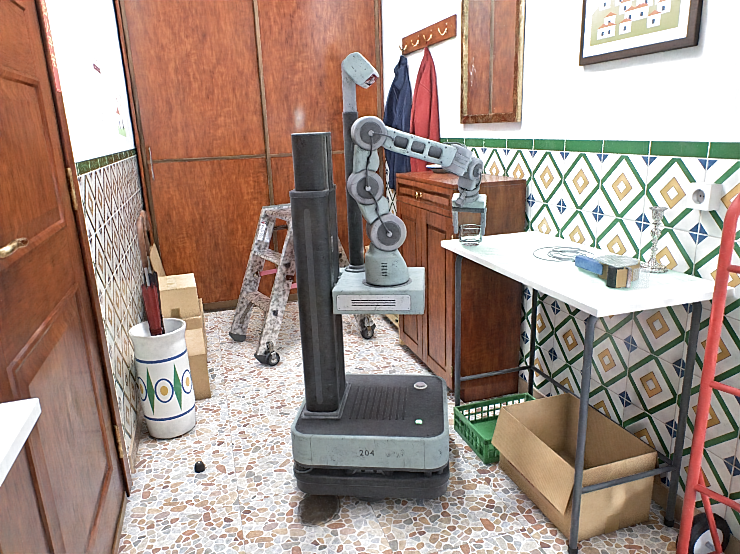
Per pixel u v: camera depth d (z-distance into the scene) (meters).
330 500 1.811
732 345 1.427
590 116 1.840
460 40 2.642
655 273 1.538
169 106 3.403
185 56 3.360
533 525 1.664
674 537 1.594
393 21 3.447
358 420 1.805
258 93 3.536
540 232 2.164
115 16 3.210
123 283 2.334
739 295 1.392
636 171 1.672
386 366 2.805
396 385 2.037
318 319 1.737
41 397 1.114
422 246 2.505
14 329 1.025
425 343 2.611
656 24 1.517
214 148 3.541
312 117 3.642
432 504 1.773
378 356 2.930
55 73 1.526
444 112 2.900
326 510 1.765
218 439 2.199
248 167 3.633
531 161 2.192
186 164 3.516
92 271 1.702
